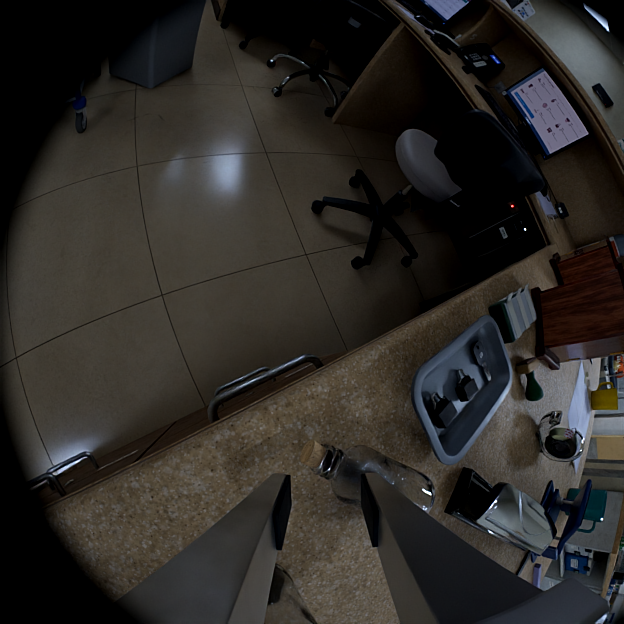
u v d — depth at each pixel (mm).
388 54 889
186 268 744
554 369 431
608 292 308
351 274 1157
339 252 1142
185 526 95
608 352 334
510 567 258
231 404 430
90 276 534
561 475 413
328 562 134
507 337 301
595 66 1842
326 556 135
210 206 823
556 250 716
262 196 962
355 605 133
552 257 645
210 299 780
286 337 921
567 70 577
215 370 749
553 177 1085
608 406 631
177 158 753
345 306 1103
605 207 942
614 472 1227
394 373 201
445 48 747
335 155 1260
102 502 71
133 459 249
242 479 121
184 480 103
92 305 532
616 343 299
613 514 1055
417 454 198
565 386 490
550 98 771
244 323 838
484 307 310
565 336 354
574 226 1108
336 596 128
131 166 634
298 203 1062
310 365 531
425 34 697
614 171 769
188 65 749
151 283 665
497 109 801
